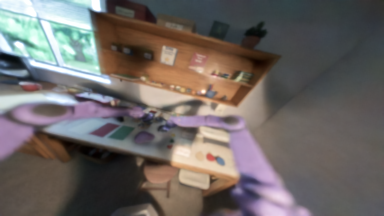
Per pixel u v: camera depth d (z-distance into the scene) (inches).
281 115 33.44
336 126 20.99
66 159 32.88
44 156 30.47
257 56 23.26
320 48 24.36
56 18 29.84
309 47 24.53
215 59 27.92
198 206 30.56
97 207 25.62
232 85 31.49
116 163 36.84
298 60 26.33
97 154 36.64
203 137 28.27
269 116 37.39
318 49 24.52
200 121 16.12
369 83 19.25
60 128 21.14
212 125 14.42
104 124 25.25
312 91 27.75
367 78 19.72
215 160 22.68
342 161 18.54
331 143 20.68
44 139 24.90
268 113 36.72
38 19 30.83
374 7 19.74
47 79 41.75
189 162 20.62
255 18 22.90
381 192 14.39
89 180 30.38
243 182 7.42
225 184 25.33
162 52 26.37
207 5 22.75
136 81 28.85
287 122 30.69
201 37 20.27
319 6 20.61
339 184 17.86
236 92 32.27
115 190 29.59
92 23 21.47
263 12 22.19
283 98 32.73
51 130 20.20
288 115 31.27
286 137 29.23
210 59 28.09
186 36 21.46
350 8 20.21
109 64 29.41
